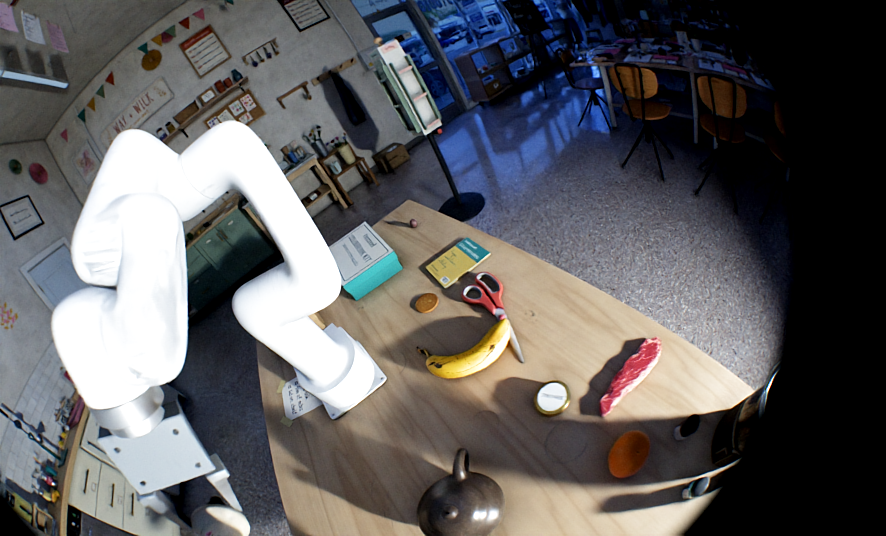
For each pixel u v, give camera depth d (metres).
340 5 3.037
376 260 0.654
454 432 0.315
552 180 1.834
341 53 3.304
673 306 0.649
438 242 0.684
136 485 0.114
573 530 0.100
